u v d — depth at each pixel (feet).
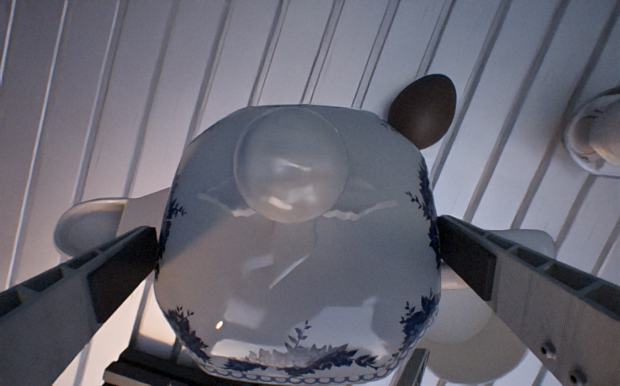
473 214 1.136
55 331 0.202
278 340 0.256
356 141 0.300
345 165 0.204
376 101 1.084
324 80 1.078
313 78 1.116
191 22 1.063
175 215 0.294
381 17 1.043
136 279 0.290
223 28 1.100
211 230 0.265
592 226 1.127
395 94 1.078
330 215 0.259
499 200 1.123
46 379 0.193
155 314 1.230
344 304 0.251
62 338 0.207
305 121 0.192
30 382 0.182
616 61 1.042
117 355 1.262
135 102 1.109
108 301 0.247
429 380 1.238
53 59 1.095
